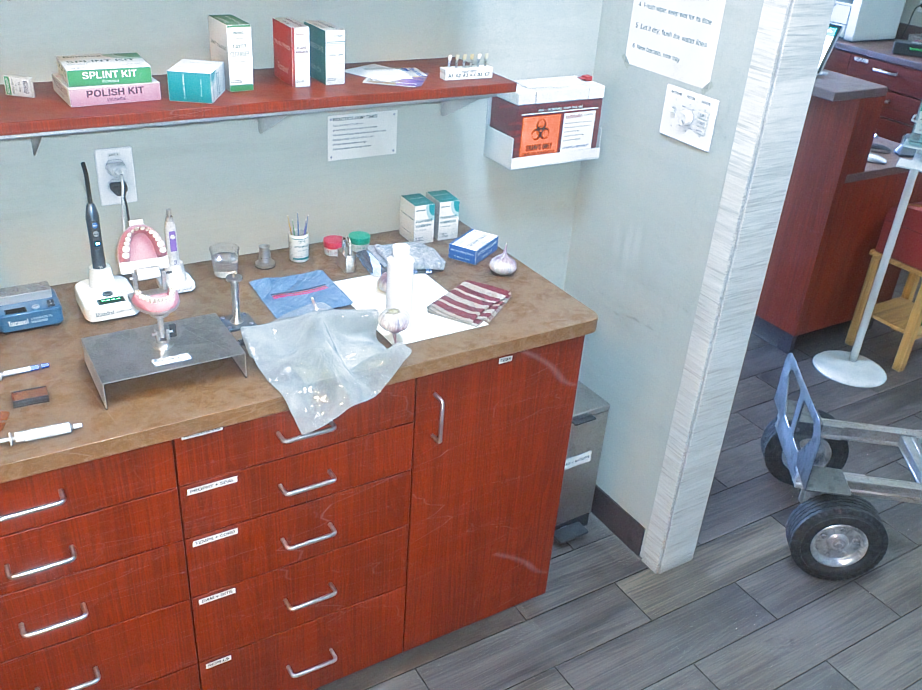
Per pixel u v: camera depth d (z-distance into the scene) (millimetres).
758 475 2860
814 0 1738
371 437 1668
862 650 2244
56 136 1661
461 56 2031
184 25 1690
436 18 1955
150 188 1797
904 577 2488
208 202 1874
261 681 1815
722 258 1990
